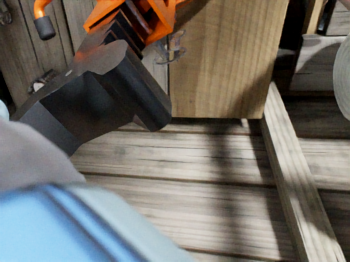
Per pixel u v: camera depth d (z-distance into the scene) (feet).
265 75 1.825
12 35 2.034
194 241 1.600
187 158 2.065
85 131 0.662
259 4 1.583
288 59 2.810
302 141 2.048
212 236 1.609
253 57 1.770
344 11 1.811
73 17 1.855
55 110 0.641
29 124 0.634
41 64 2.135
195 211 1.749
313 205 1.504
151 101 0.509
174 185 1.925
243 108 2.005
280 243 1.529
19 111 0.674
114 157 2.172
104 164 2.127
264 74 1.822
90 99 0.601
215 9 1.646
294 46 3.007
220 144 2.132
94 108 0.614
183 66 1.904
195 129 2.261
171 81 1.992
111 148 2.256
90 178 2.074
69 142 0.678
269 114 2.058
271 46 1.707
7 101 2.629
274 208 1.695
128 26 0.815
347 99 1.838
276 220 1.634
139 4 0.921
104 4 0.924
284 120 1.993
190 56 1.851
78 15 1.840
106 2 0.926
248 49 1.746
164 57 0.947
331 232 1.390
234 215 1.693
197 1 1.639
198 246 1.574
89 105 0.612
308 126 2.121
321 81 2.116
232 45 1.752
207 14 1.671
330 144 1.991
